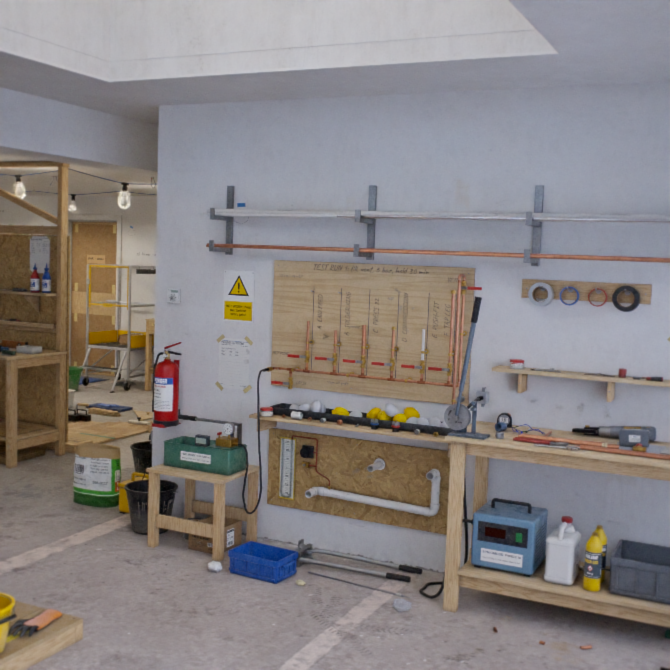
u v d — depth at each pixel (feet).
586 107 14.322
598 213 14.346
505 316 15.104
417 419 15.502
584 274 14.500
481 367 15.340
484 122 15.049
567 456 13.332
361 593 14.801
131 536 17.302
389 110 15.764
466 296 15.314
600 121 14.243
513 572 14.071
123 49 15.326
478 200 15.178
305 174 16.552
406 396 15.904
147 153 20.404
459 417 14.001
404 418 15.559
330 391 16.550
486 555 14.107
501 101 14.903
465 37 12.761
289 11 13.924
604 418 14.508
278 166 16.784
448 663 12.339
